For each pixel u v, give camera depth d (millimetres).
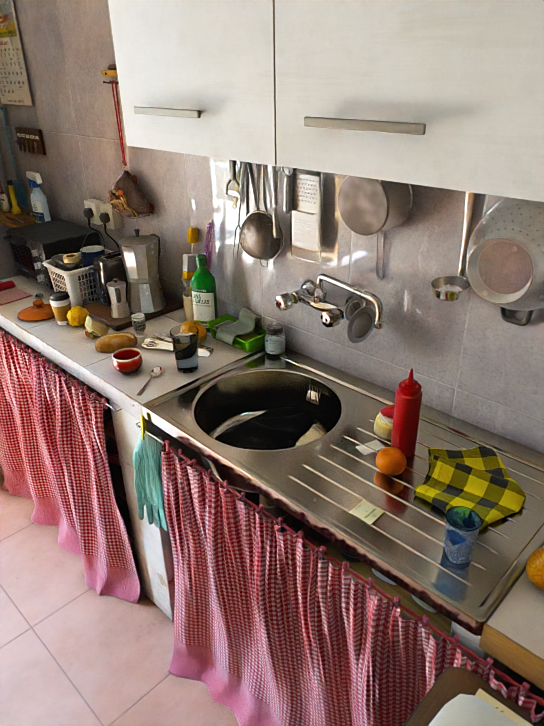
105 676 1706
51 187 2479
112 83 1817
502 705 811
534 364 1196
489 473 1189
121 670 1722
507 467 1219
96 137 2086
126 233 2171
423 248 1287
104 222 2139
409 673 1052
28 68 2262
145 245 1847
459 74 751
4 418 2273
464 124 769
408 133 798
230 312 1880
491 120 743
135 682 1688
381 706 1099
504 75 713
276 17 923
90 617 1890
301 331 1669
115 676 1706
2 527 2268
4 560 2116
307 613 1185
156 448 1480
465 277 1239
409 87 806
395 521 1085
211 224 1741
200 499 1328
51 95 2209
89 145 2139
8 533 2238
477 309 1245
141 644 1798
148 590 1926
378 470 1219
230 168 1584
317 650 1212
